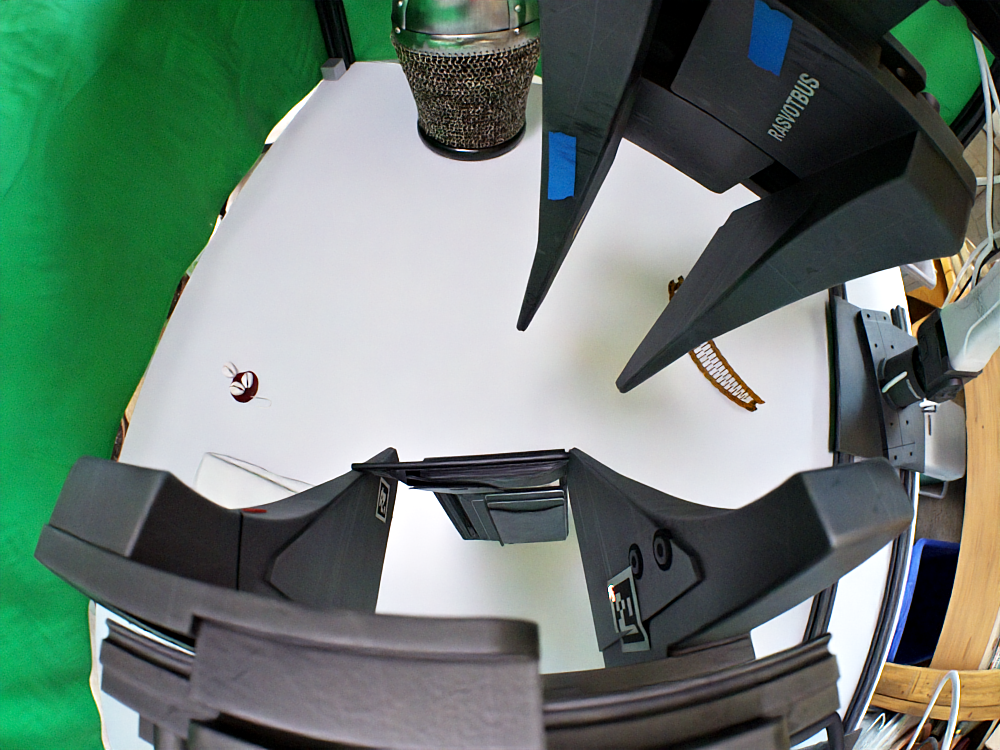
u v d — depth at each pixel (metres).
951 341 0.243
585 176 0.092
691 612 0.060
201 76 0.315
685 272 0.443
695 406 0.394
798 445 0.385
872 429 0.366
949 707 0.236
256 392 0.376
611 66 0.063
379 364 0.393
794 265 0.078
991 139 0.089
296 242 0.434
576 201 0.098
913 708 0.374
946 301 0.290
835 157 0.065
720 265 0.110
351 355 0.395
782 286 0.085
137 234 0.324
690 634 0.060
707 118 0.089
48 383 0.240
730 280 0.096
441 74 0.358
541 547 0.347
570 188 0.096
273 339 0.396
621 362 0.405
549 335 0.410
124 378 0.346
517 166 0.480
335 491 0.094
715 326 0.104
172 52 0.257
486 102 0.398
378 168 0.471
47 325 0.225
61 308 0.239
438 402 0.384
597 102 0.073
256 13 0.343
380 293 0.417
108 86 0.201
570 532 0.352
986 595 0.354
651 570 0.076
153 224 0.340
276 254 0.428
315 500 0.086
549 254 0.114
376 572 0.117
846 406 0.374
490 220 0.451
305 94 0.517
